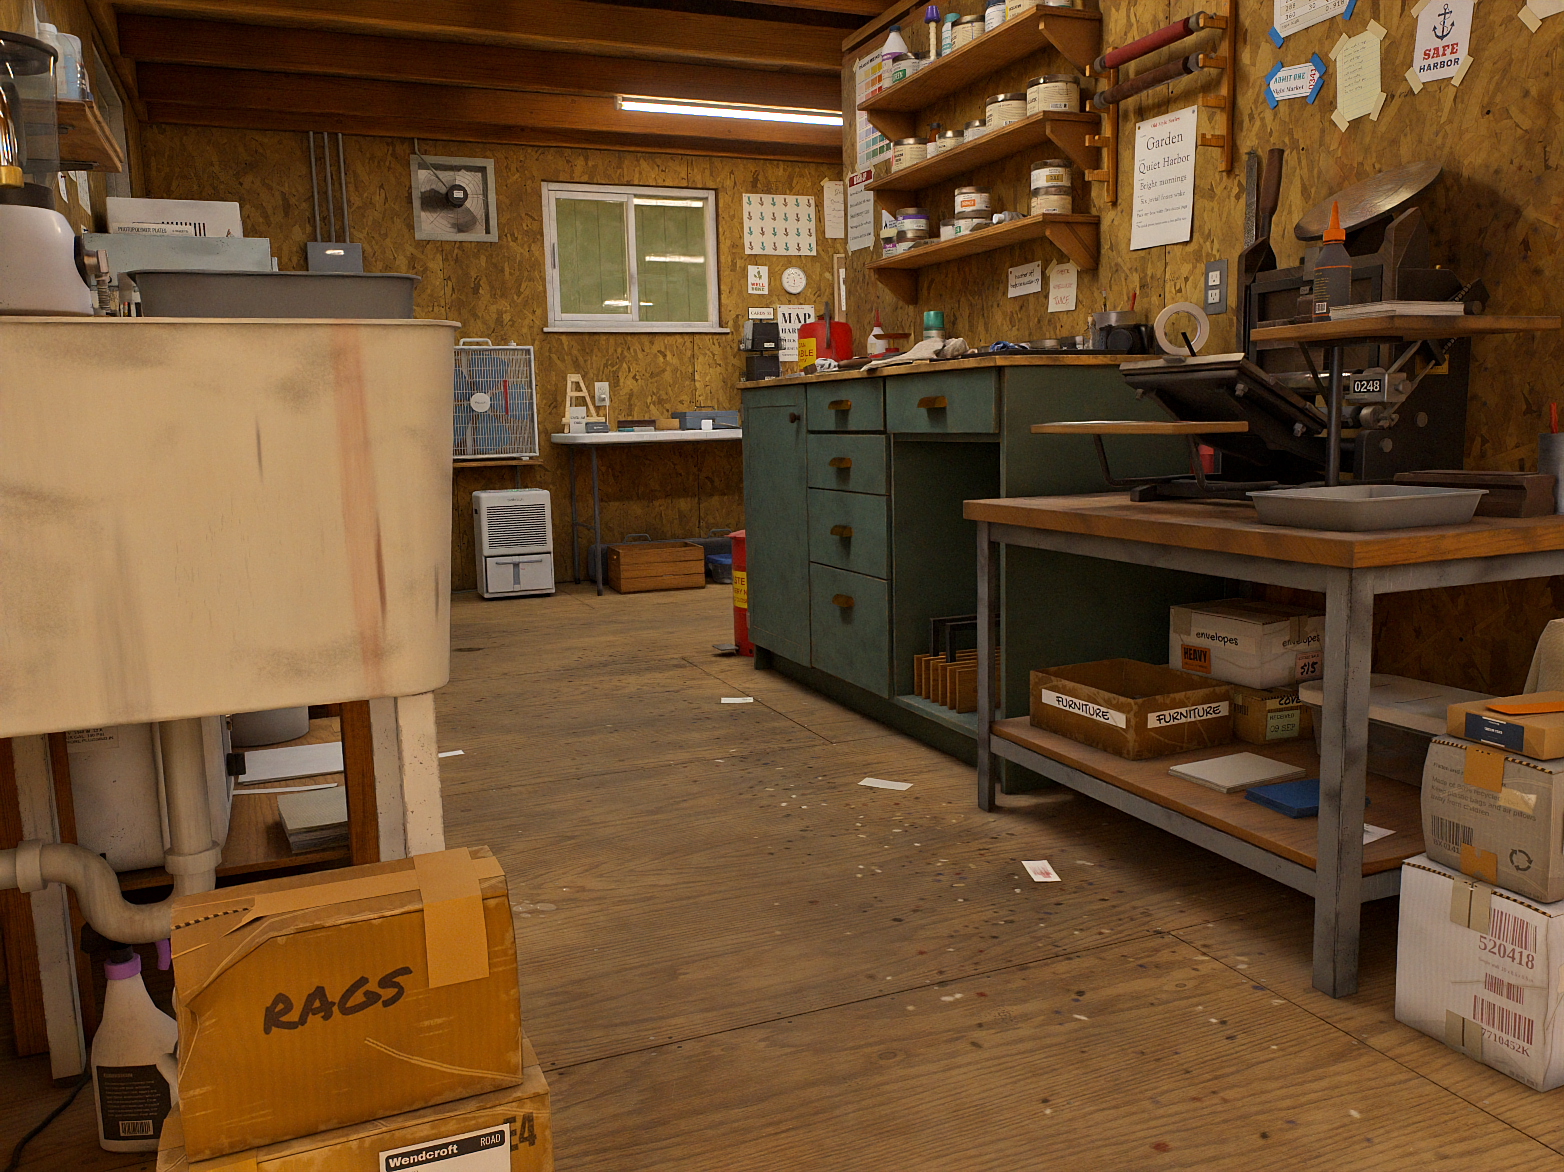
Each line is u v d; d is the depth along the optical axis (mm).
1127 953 1785
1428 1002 1523
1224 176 2636
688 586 5723
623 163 5975
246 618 1029
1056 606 2533
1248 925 1871
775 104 5171
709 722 3209
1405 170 2164
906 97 3654
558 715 3328
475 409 5688
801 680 3654
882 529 2935
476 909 971
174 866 1265
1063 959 1771
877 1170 1287
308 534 1036
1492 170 2063
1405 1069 1456
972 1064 1491
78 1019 1497
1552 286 1982
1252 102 2546
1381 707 1968
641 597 5519
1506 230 2048
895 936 1863
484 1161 983
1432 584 1616
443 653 1114
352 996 938
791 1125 1373
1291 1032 1548
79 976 1578
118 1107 1340
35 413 943
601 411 6079
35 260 1617
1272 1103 1392
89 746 1594
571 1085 1467
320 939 925
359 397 1031
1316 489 1822
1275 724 2218
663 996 1688
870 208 4173
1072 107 2989
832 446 3165
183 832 1266
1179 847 2210
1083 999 1649
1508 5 2015
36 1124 1413
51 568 967
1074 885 2045
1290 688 2267
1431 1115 1361
